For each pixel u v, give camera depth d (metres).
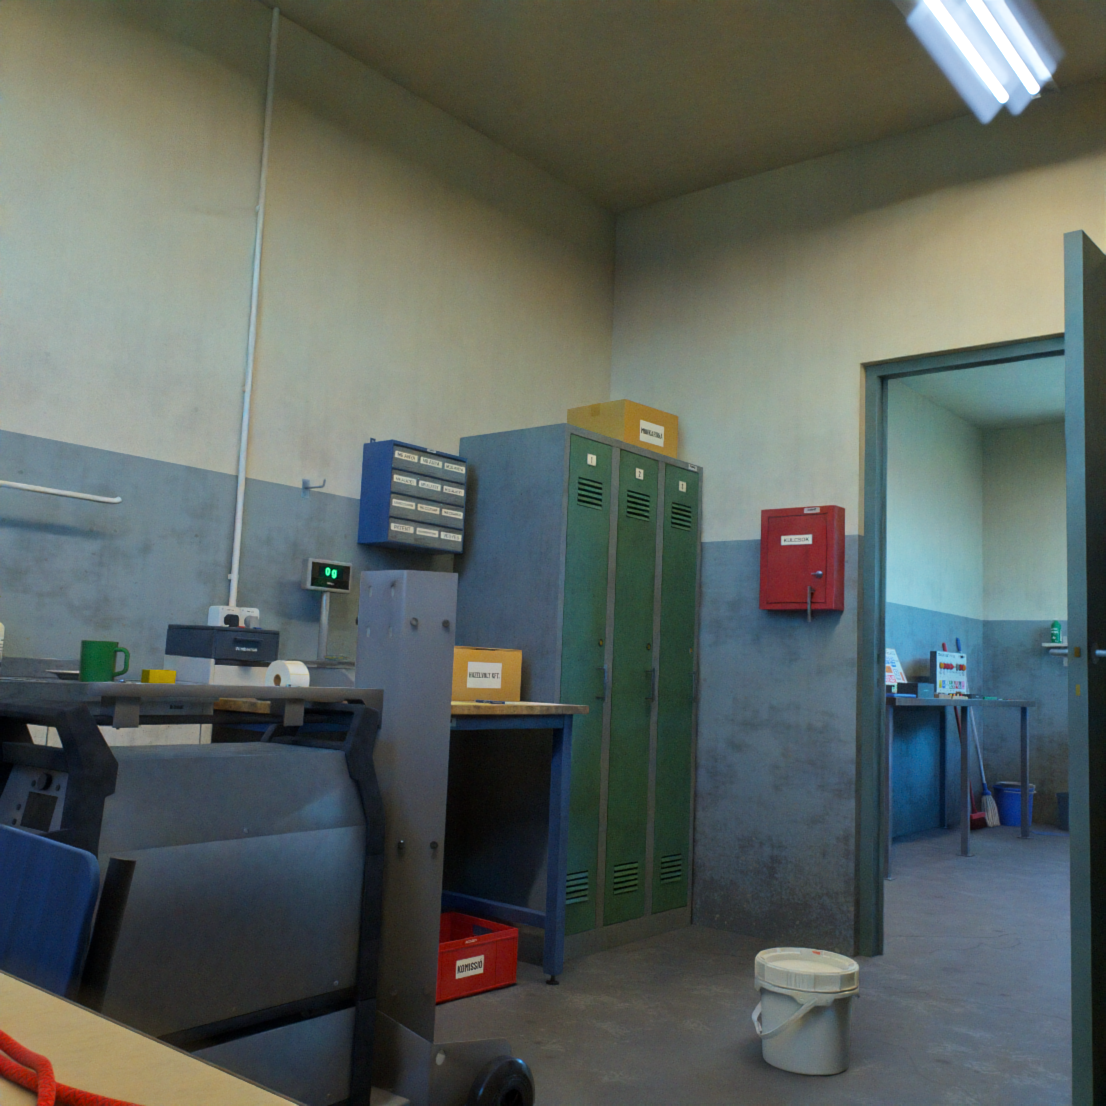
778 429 4.300
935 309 3.954
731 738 4.278
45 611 2.863
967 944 4.151
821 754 4.037
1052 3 3.302
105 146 3.042
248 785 1.861
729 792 4.257
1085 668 2.620
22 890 0.956
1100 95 3.677
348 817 2.013
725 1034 2.974
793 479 4.235
